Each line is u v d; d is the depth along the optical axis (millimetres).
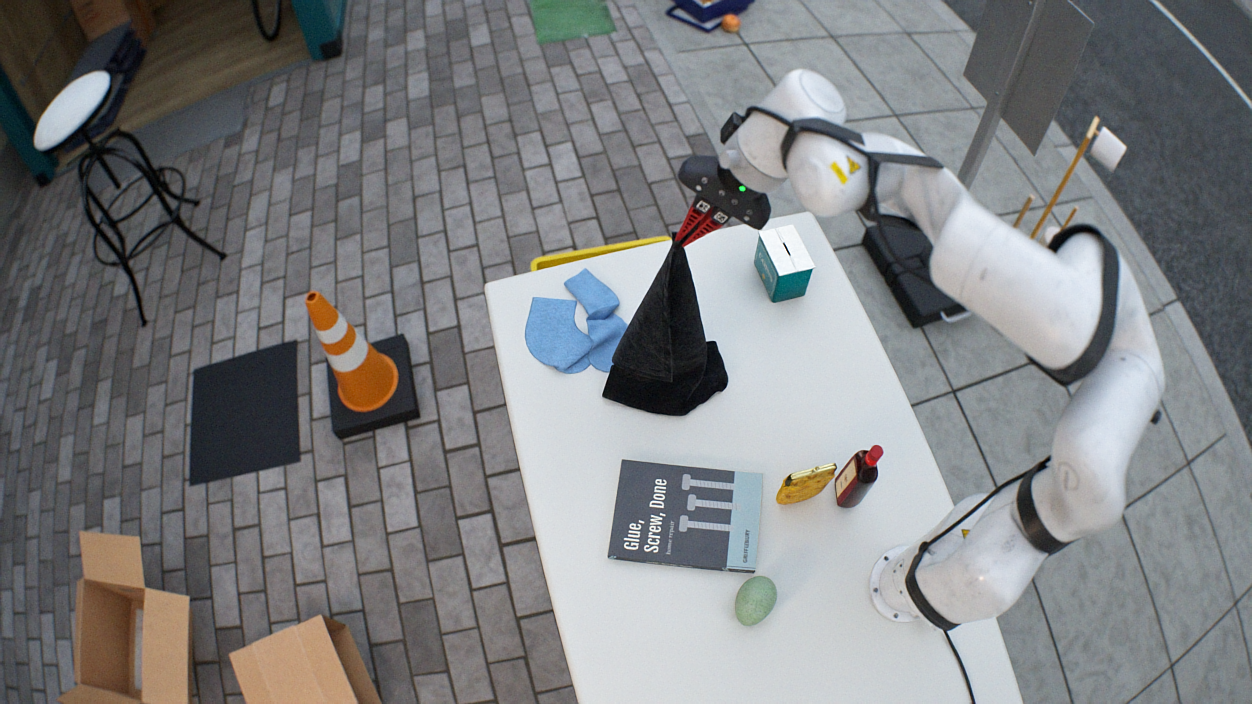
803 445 1099
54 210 2610
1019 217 1958
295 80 2902
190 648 1554
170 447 1910
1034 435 1861
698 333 1061
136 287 2096
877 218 583
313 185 2492
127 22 3045
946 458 1843
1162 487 1721
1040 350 470
